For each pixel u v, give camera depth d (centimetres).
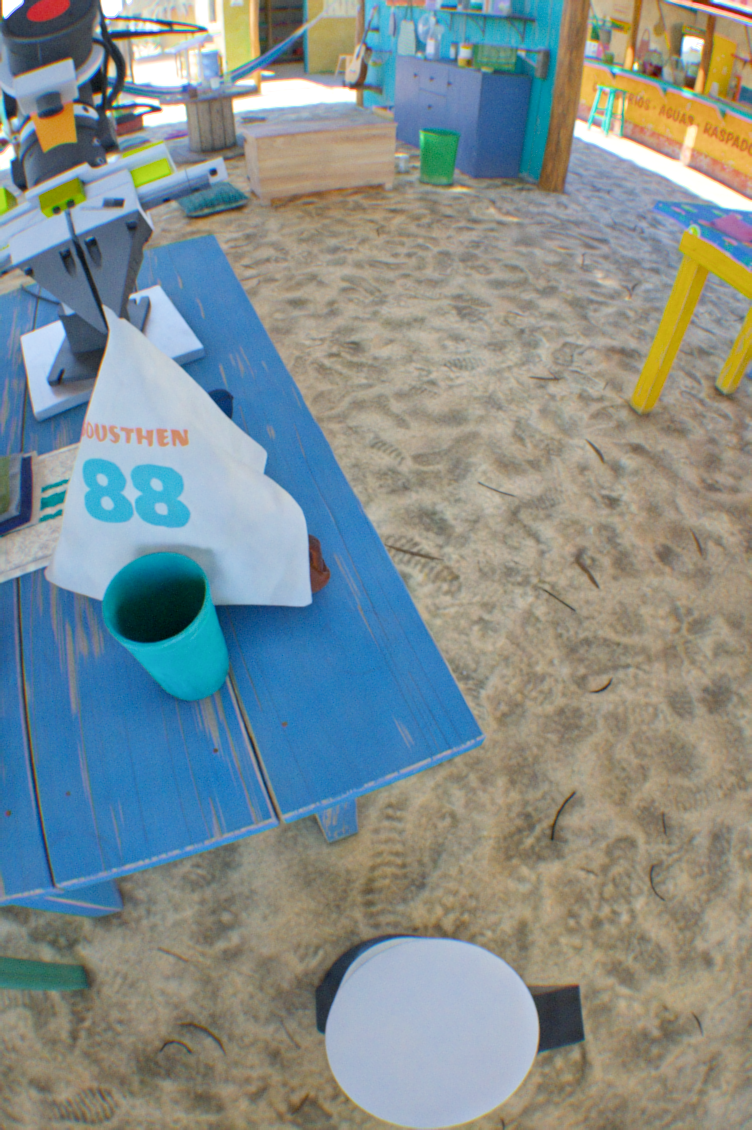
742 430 189.5
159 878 99.5
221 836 39.1
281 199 313.3
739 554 152.9
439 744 44.0
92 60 23.7
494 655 132.4
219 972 89.4
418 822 109.0
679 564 150.5
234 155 383.2
